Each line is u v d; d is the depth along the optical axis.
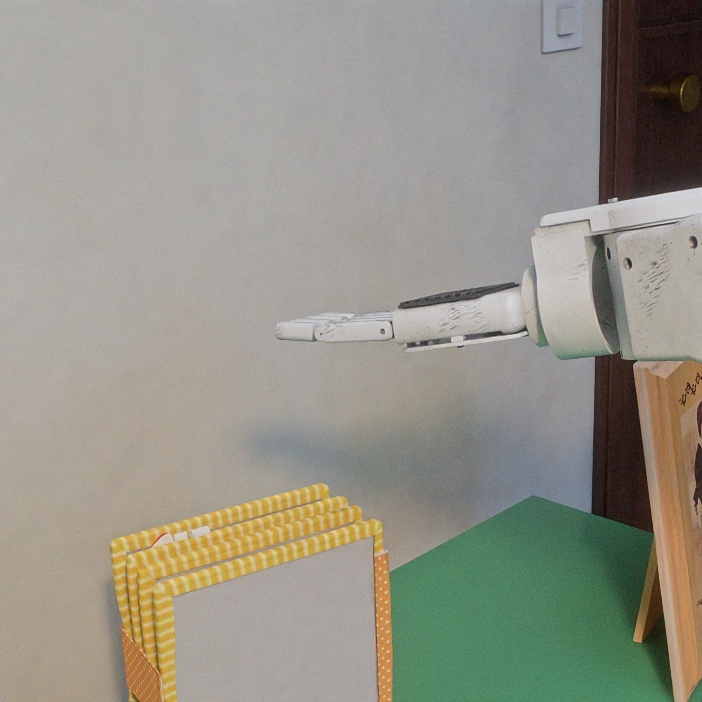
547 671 1.179
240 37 1.213
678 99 2.137
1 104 1.047
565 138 1.618
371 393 1.445
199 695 0.987
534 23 1.529
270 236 1.289
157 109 1.160
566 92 1.601
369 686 1.068
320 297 1.357
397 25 1.362
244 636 0.992
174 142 1.181
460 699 1.142
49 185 1.095
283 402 1.347
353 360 1.413
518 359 1.636
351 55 1.322
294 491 1.086
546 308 0.794
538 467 1.716
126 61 1.126
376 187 1.386
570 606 1.289
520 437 1.672
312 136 1.304
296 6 1.255
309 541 0.999
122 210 1.154
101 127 1.121
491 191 1.531
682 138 2.285
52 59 1.073
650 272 0.728
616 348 0.816
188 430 1.260
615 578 1.340
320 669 1.037
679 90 2.132
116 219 1.151
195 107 1.191
